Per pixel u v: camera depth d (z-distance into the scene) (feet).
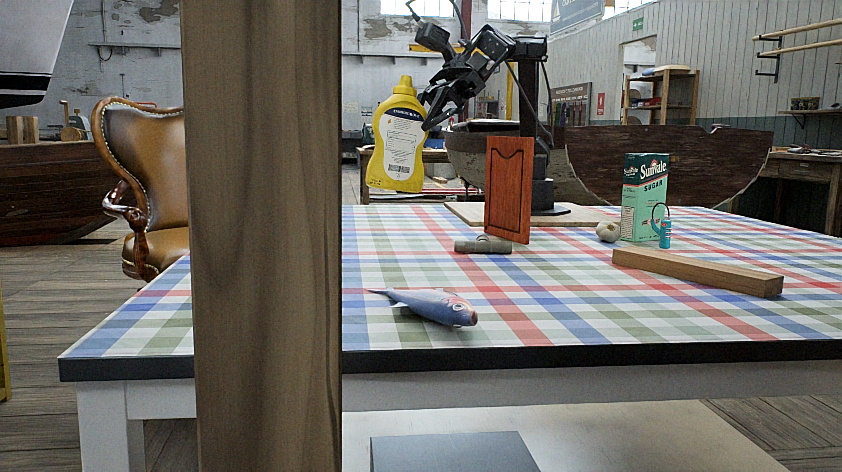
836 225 14.960
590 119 33.509
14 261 14.918
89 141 15.881
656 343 2.138
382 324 2.276
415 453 4.289
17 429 6.826
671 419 5.683
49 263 14.780
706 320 2.403
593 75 33.105
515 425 5.508
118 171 7.165
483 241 3.597
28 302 11.593
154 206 7.487
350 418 5.577
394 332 2.190
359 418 5.581
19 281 13.082
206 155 0.788
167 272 3.001
